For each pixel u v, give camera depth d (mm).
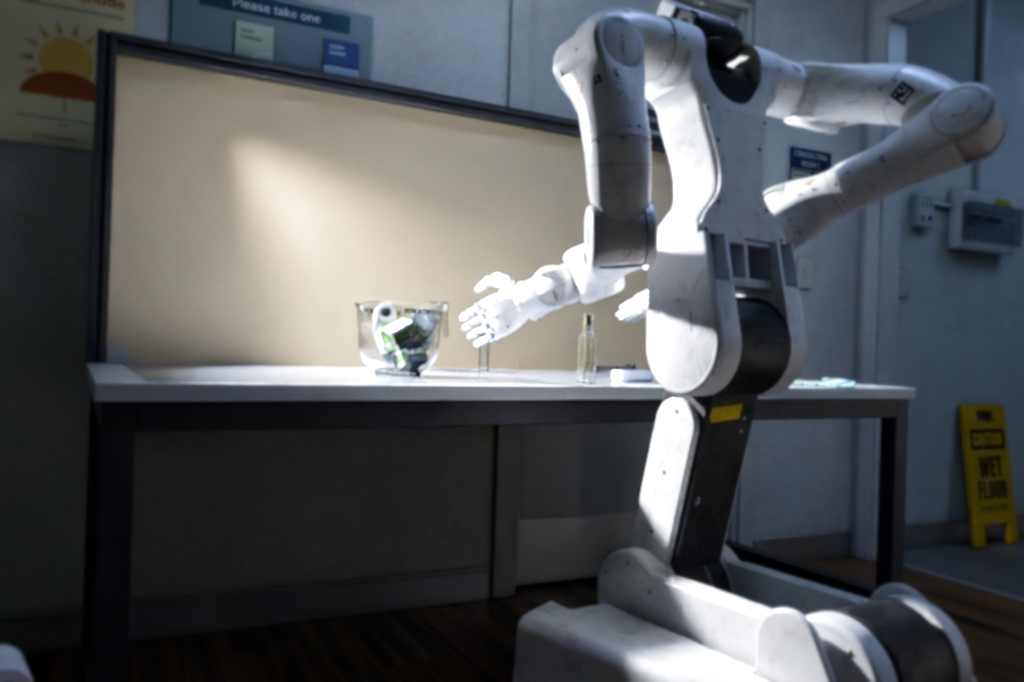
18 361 1976
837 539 3192
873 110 1299
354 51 2313
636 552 1287
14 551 1977
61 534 2021
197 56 1920
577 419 1504
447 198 2263
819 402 1807
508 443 2546
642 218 1114
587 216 1146
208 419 1197
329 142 2104
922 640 1004
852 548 3232
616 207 1106
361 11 2338
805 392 1772
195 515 2158
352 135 2132
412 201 2214
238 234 2000
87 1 2029
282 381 1304
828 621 989
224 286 1986
